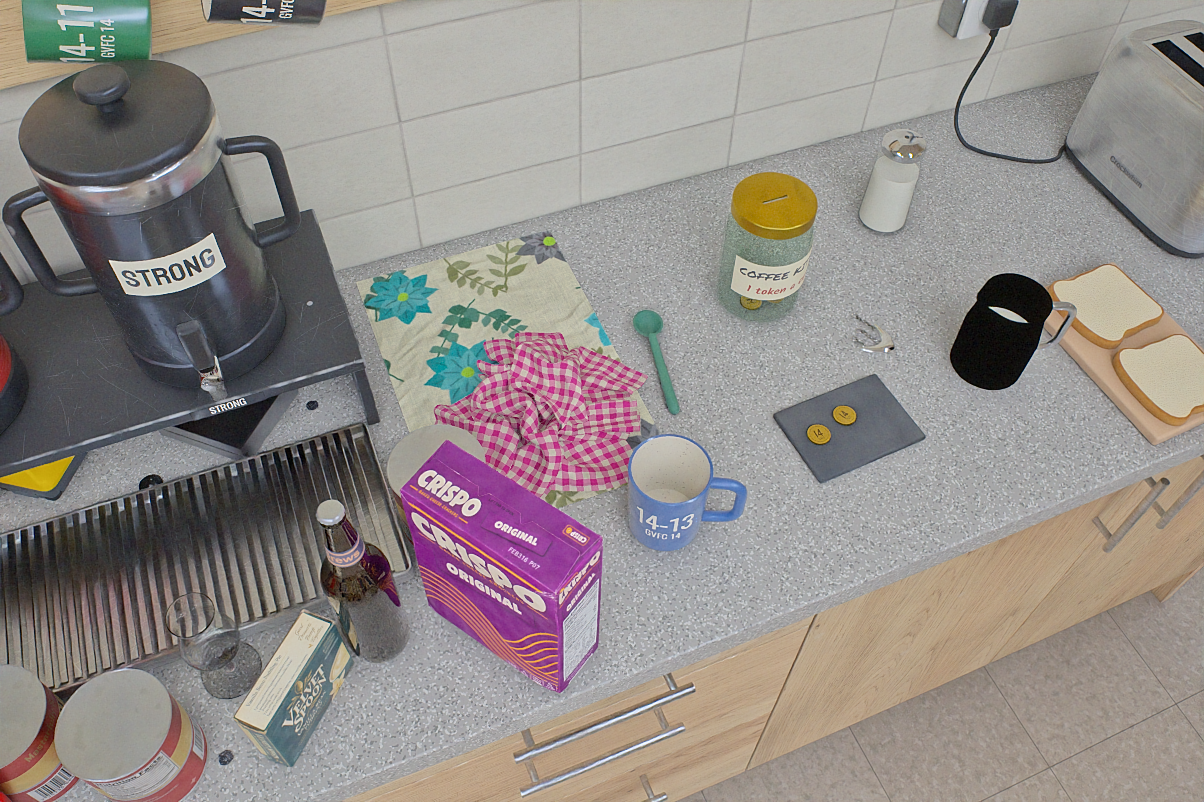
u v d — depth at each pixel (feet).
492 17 3.465
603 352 3.806
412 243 4.124
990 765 5.842
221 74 3.233
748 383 3.729
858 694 4.992
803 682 4.397
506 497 2.600
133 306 2.763
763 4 3.881
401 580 3.187
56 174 2.385
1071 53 4.838
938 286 4.051
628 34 3.744
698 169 4.449
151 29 2.705
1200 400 3.593
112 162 2.391
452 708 2.963
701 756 4.699
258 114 3.393
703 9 3.788
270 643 3.077
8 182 3.214
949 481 3.478
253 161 3.530
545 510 2.578
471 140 3.839
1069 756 5.876
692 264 4.103
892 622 4.225
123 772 2.510
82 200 2.436
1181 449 3.575
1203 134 3.823
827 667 4.364
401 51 3.426
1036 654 6.271
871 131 4.656
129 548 3.253
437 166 3.870
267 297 3.046
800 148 4.570
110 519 3.318
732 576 3.243
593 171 4.211
